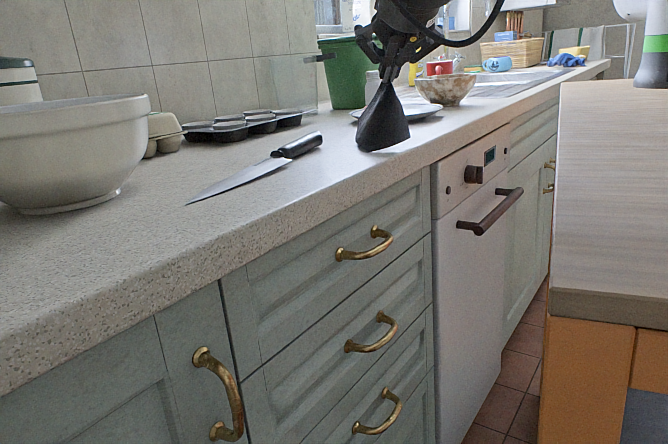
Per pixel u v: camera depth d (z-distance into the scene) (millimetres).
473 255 1081
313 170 629
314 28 1422
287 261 559
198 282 407
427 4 531
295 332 587
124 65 957
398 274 801
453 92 1100
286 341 574
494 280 1249
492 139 1076
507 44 2253
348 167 628
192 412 466
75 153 490
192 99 1100
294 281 574
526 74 1994
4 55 787
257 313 537
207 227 445
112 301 344
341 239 655
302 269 587
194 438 472
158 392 439
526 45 2214
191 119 1104
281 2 1296
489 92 1407
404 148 714
